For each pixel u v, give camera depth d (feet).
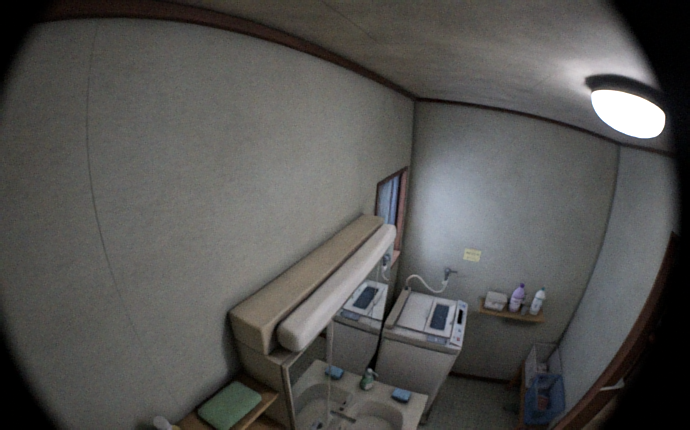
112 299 0.962
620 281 2.791
